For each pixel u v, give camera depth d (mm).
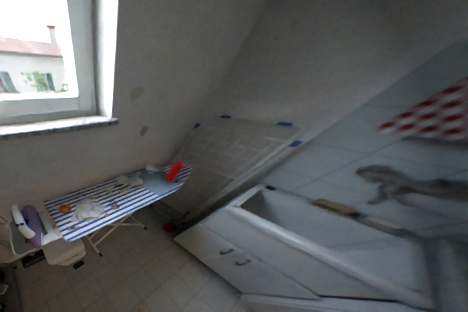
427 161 506
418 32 428
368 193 631
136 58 493
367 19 469
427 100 424
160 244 1338
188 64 621
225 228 817
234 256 850
